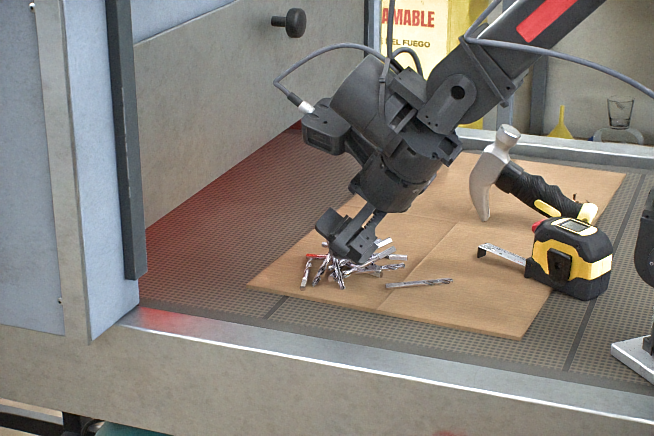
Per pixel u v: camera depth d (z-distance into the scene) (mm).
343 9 1569
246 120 1321
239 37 1275
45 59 982
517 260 1250
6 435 2554
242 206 1443
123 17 1034
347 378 1044
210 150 1244
